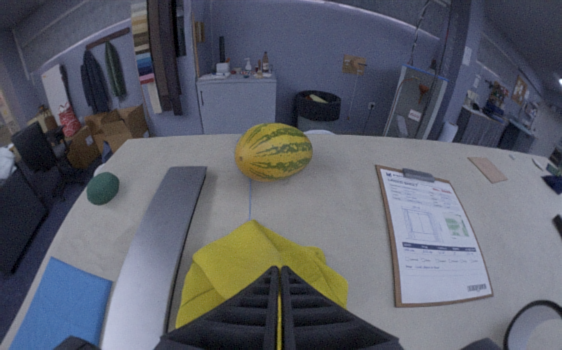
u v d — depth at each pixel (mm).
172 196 291
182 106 1521
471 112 1525
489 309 127
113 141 1365
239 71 1652
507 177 423
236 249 225
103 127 1229
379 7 1317
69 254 172
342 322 59
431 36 1490
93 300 135
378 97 2011
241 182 359
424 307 170
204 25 1407
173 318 159
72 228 213
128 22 1186
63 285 125
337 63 1755
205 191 334
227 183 355
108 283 165
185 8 1011
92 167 1573
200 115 1608
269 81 1439
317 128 1725
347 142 507
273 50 1643
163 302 158
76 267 162
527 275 133
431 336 133
